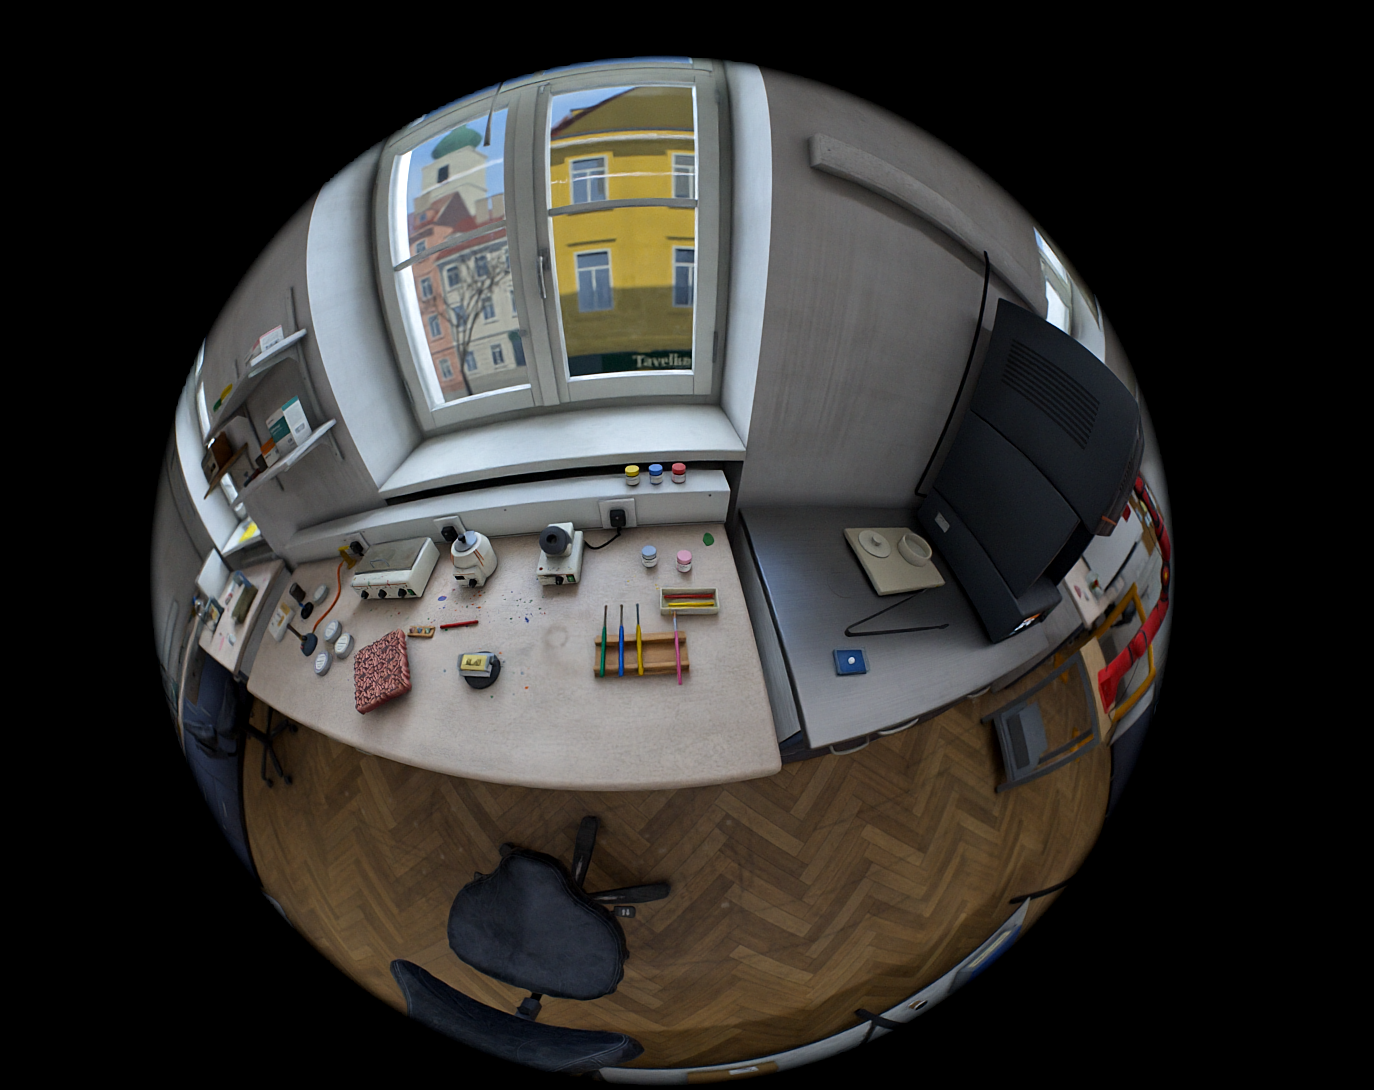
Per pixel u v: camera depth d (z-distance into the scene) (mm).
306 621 583
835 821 916
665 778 433
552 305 664
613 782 428
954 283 336
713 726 487
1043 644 514
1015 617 463
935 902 497
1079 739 404
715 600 650
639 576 696
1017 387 345
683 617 627
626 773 438
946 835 728
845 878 739
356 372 522
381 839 732
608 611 638
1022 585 443
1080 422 184
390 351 640
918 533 827
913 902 551
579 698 519
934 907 478
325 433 516
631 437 795
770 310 499
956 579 701
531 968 273
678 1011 363
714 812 997
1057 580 468
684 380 882
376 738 423
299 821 553
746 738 471
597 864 857
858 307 466
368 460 659
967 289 331
